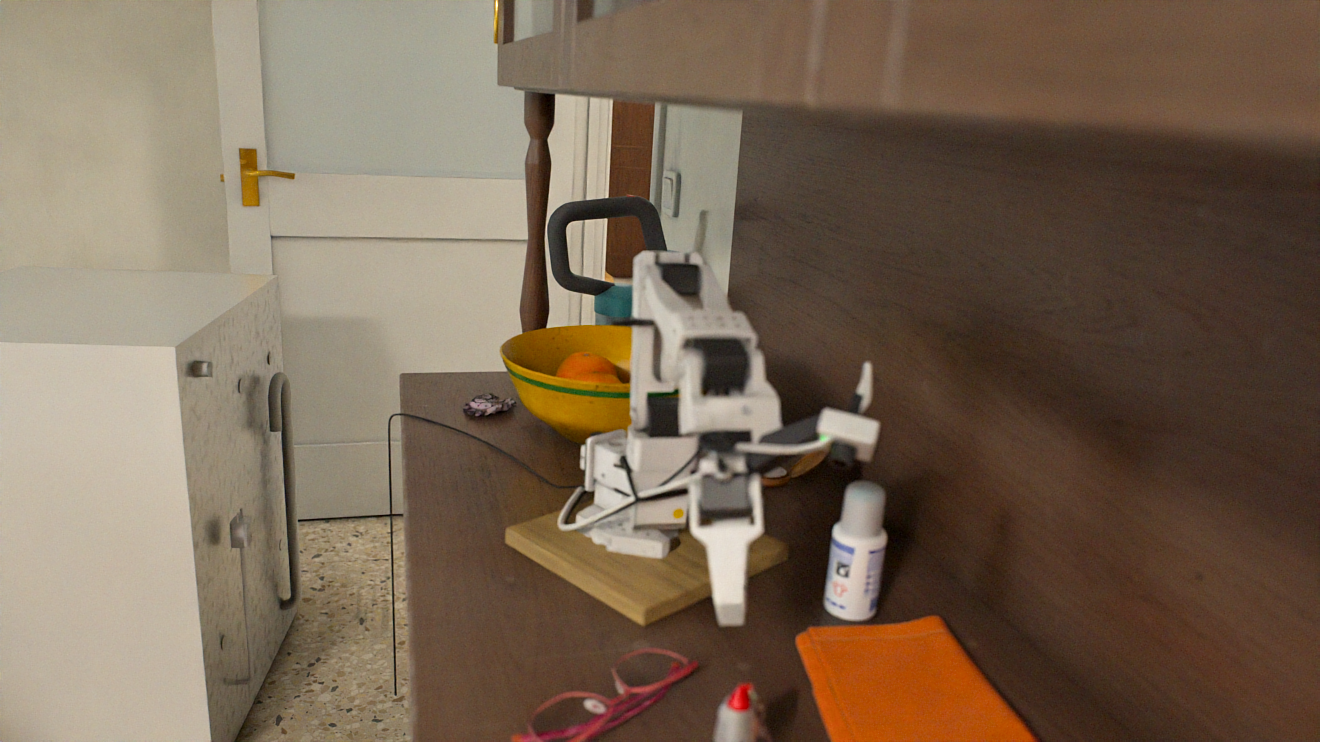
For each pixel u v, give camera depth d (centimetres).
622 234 662.2
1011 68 21.0
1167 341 60.1
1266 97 14.9
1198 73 16.2
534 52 90.5
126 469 154.3
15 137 245.2
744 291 133.1
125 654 164.1
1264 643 53.8
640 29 52.1
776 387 122.6
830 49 29.7
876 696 64.0
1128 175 63.0
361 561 260.0
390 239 264.5
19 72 241.2
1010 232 75.3
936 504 86.6
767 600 78.3
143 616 162.3
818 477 104.6
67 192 251.8
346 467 279.2
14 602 159.3
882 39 26.5
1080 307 67.8
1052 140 23.1
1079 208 67.6
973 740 60.0
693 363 61.0
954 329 83.2
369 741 189.6
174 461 154.7
